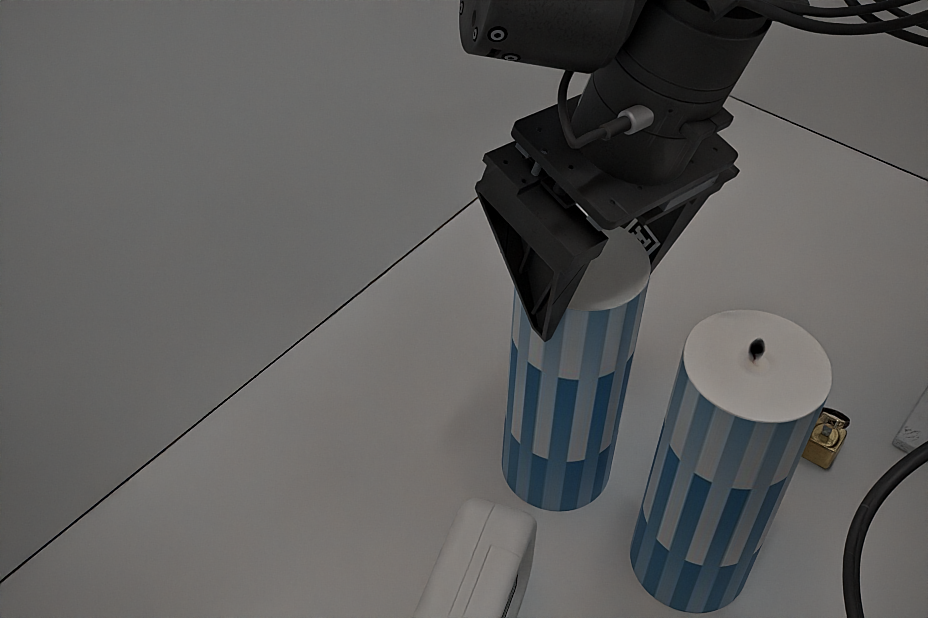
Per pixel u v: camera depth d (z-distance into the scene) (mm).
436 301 822
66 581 649
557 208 490
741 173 939
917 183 932
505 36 406
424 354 783
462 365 776
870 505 366
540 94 912
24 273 544
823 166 947
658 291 833
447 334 798
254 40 597
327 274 778
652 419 743
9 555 643
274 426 735
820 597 647
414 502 692
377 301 822
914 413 735
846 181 933
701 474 537
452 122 816
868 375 774
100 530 675
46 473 634
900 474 372
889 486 370
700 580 608
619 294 548
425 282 837
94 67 516
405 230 839
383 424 737
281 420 739
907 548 672
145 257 612
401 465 713
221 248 664
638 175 479
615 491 700
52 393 604
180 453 718
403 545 670
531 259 534
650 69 435
